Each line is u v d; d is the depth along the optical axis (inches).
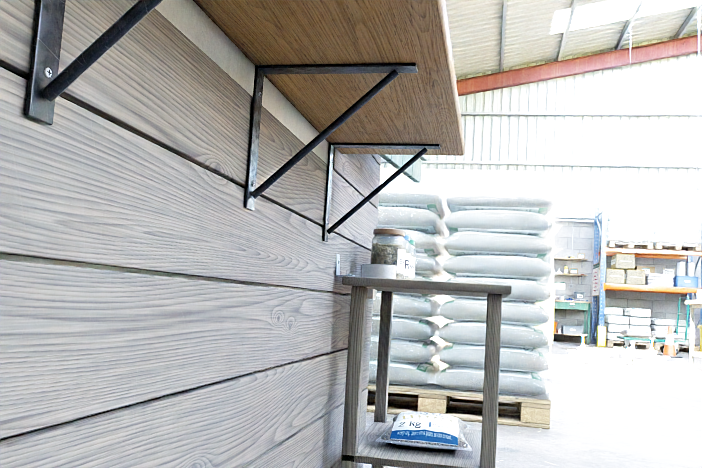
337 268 64.28
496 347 60.79
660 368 315.68
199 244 33.93
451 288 61.37
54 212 22.58
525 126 600.90
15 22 20.39
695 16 529.09
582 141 588.82
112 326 26.36
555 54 589.91
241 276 39.87
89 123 24.32
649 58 577.15
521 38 545.30
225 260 37.36
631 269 515.51
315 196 55.78
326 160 61.82
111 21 25.43
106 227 25.67
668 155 573.35
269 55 38.69
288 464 51.22
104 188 25.43
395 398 162.73
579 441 121.74
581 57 586.87
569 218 584.96
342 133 55.65
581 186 584.71
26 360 21.51
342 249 66.80
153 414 29.94
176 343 31.87
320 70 40.12
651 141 576.61
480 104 609.76
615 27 546.70
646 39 581.25
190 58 32.08
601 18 525.55
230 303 38.34
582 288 563.81
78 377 24.30
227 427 38.67
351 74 41.07
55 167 22.54
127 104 26.77
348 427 62.73
